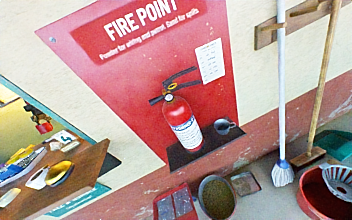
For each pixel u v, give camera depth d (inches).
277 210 31.93
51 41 11.62
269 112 29.82
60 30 11.40
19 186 18.81
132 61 14.53
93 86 14.76
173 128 16.79
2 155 36.06
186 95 19.31
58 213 26.52
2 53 11.65
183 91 18.76
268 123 32.44
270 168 39.64
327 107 37.34
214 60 17.46
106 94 15.70
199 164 33.58
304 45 21.73
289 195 33.21
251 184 38.25
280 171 32.34
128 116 18.34
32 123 46.29
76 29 11.66
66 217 28.97
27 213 13.62
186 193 34.71
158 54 14.93
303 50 22.29
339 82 31.66
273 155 42.22
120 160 23.93
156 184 32.71
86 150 19.43
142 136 21.25
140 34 13.32
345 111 43.02
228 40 16.50
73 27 11.54
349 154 32.59
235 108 24.31
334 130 39.71
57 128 53.95
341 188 29.85
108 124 18.95
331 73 28.55
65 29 11.46
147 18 12.76
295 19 17.68
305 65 24.57
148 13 12.56
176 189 35.47
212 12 14.18
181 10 13.22
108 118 18.41
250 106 26.51
